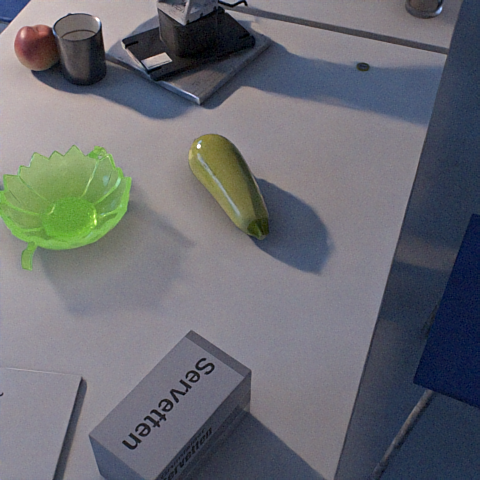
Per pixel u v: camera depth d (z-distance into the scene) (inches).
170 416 33.15
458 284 56.75
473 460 67.23
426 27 58.42
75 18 52.53
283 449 36.48
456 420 69.65
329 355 39.82
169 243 44.45
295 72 54.68
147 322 40.95
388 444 68.07
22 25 57.79
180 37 52.75
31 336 40.28
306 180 47.86
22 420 36.97
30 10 59.05
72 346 39.93
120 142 49.79
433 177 89.33
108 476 34.77
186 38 52.88
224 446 36.53
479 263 58.04
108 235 44.76
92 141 49.81
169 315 41.26
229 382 34.24
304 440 36.79
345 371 39.23
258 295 42.19
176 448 32.22
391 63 55.52
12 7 78.43
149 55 54.07
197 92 52.19
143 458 31.91
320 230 45.26
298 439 36.82
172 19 52.48
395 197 47.05
